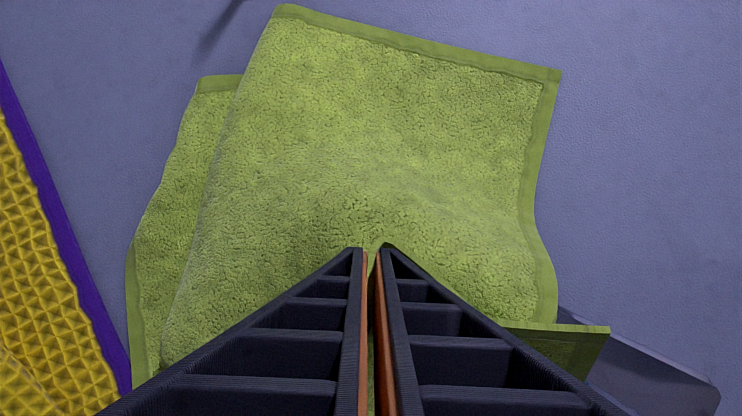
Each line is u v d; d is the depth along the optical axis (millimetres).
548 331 116
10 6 211
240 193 169
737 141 189
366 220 151
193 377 54
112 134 201
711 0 197
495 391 54
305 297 89
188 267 172
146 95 202
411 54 197
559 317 146
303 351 67
